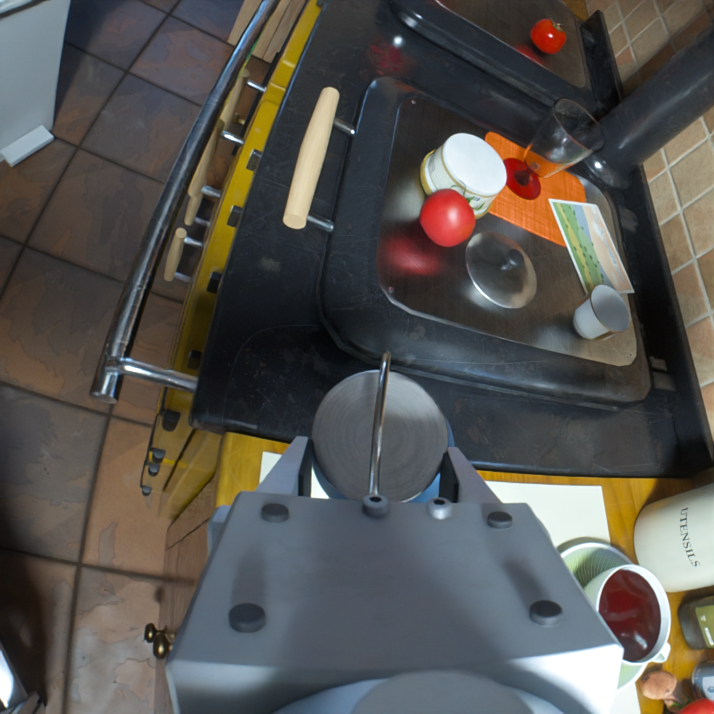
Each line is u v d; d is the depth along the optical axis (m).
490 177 0.618
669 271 0.892
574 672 0.071
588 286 0.712
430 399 0.202
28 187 0.877
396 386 0.200
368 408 0.191
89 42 1.153
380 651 0.064
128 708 0.522
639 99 0.902
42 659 0.468
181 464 0.523
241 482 0.336
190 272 1.123
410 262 0.528
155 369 0.342
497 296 0.575
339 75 0.666
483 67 0.901
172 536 0.679
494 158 0.642
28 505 0.601
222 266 0.539
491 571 0.093
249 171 0.631
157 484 0.674
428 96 0.697
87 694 0.488
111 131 1.112
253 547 0.080
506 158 0.742
